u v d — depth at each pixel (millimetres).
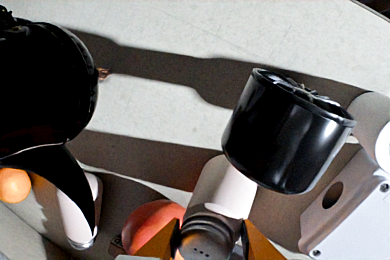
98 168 313
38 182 360
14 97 125
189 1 226
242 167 111
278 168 104
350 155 223
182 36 237
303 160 101
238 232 182
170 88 255
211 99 247
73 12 262
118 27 253
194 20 230
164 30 240
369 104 176
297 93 106
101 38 262
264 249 143
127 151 292
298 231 260
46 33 156
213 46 232
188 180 280
